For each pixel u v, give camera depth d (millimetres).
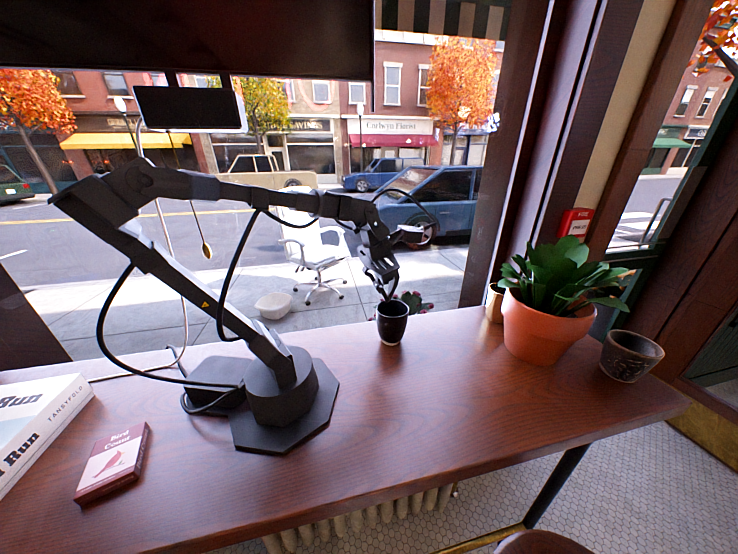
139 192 220
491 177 887
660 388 486
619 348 476
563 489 1089
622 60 558
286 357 386
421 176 4391
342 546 936
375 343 621
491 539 778
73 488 346
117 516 318
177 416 446
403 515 931
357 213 415
